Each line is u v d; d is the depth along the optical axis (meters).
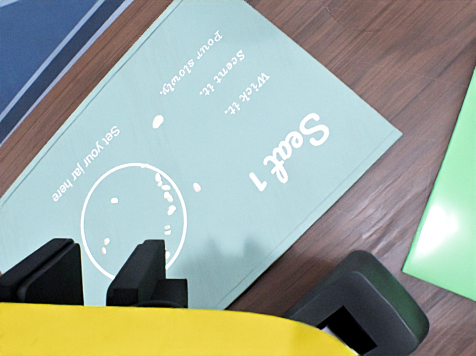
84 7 1.543
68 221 0.350
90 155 0.351
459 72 0.280
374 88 0.295
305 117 0.303
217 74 0.327
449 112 0.279
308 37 0.313
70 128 0.361
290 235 0.295
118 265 0.331
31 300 0.093
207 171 0.320
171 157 0.330
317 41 0.311
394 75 0.292
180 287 0.110
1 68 1.627
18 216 0.366
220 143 0.320
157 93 0.340
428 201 0.275
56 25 1.571
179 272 0.316
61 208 0.353
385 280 0.236
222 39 0.330
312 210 0.294
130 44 0.358
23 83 1.581
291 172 0.302
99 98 0.356
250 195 0.308
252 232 0.304
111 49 0.363
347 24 0.306
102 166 0.347
